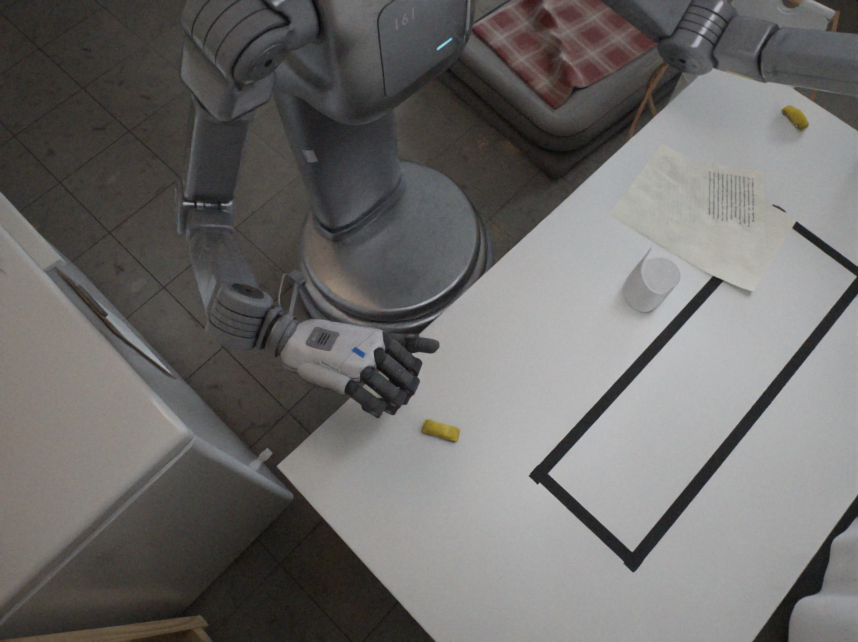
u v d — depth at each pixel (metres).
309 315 1.922
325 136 1.388
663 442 1.029
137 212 2.140
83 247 2.089
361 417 1.046
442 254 1.755
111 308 1.798
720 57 1.099
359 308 1.698
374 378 0.865
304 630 1.648
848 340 1.096
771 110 1.291
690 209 1.197
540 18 2.308
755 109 1.292
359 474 1.010
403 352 0.906
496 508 0.989
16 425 0.989
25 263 1.100
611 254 1.162
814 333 1.101
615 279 1.142
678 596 0.939
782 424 1.039
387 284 1.720
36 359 1.031
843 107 2.312
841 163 1.240
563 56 2.218
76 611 1.112
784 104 1.297
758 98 1.303
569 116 2.070
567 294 1.131
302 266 1.819
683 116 1.285
